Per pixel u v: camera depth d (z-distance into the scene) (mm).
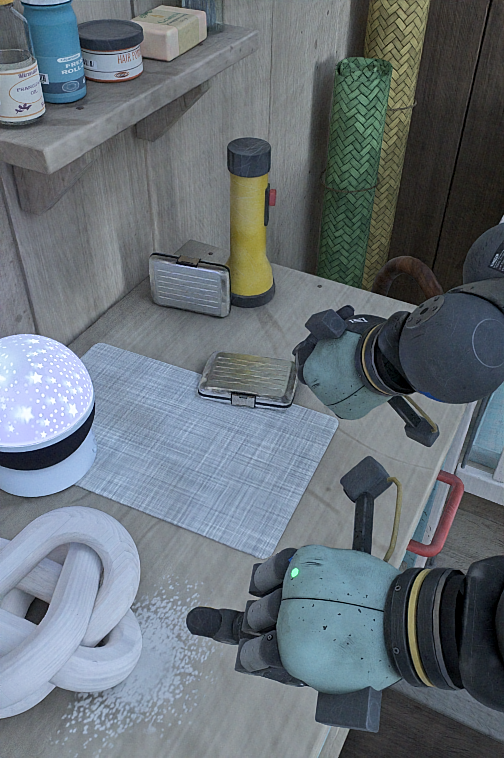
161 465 734
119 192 887
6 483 696
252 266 916
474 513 1745
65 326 876
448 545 1672
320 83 1349
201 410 796
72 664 507
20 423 628
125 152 872
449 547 1668
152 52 725
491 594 349
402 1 1286
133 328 908
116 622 551
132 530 675
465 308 461
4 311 770
